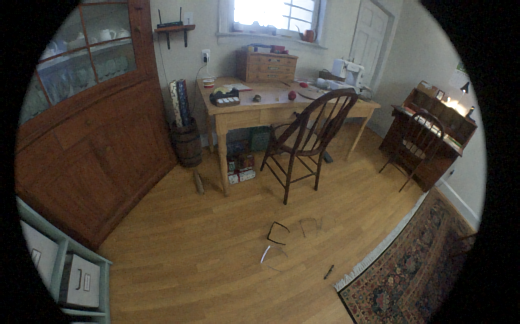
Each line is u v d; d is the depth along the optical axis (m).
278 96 0.890
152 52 0.826
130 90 0.796
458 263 0.629
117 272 0.706
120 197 0.965
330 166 1.614
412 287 0.634
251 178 1.426
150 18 0.698
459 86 0.846
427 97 1.311
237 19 0.989
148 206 1.124
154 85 0.958
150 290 0.682
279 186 1.376
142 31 0.662
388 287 0.685
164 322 0.562
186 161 1.414
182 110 1.140
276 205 1.229
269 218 1.141
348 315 0.611
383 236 0.995
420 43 1.109
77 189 0.619
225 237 1.013
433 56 1.025
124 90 0.756
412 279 0.678
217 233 1.030
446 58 0.872
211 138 1.546
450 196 1.203
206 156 1.618
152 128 1.099
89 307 0.434
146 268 0.778
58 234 0.396
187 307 0.654
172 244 0.932
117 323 0.475
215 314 0.646
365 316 0.580
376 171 1.604
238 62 1.145
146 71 0.844
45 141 0.392
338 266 0.861
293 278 0.822
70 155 0.545
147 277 0.737
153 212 1.092
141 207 1.108
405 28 1.196
